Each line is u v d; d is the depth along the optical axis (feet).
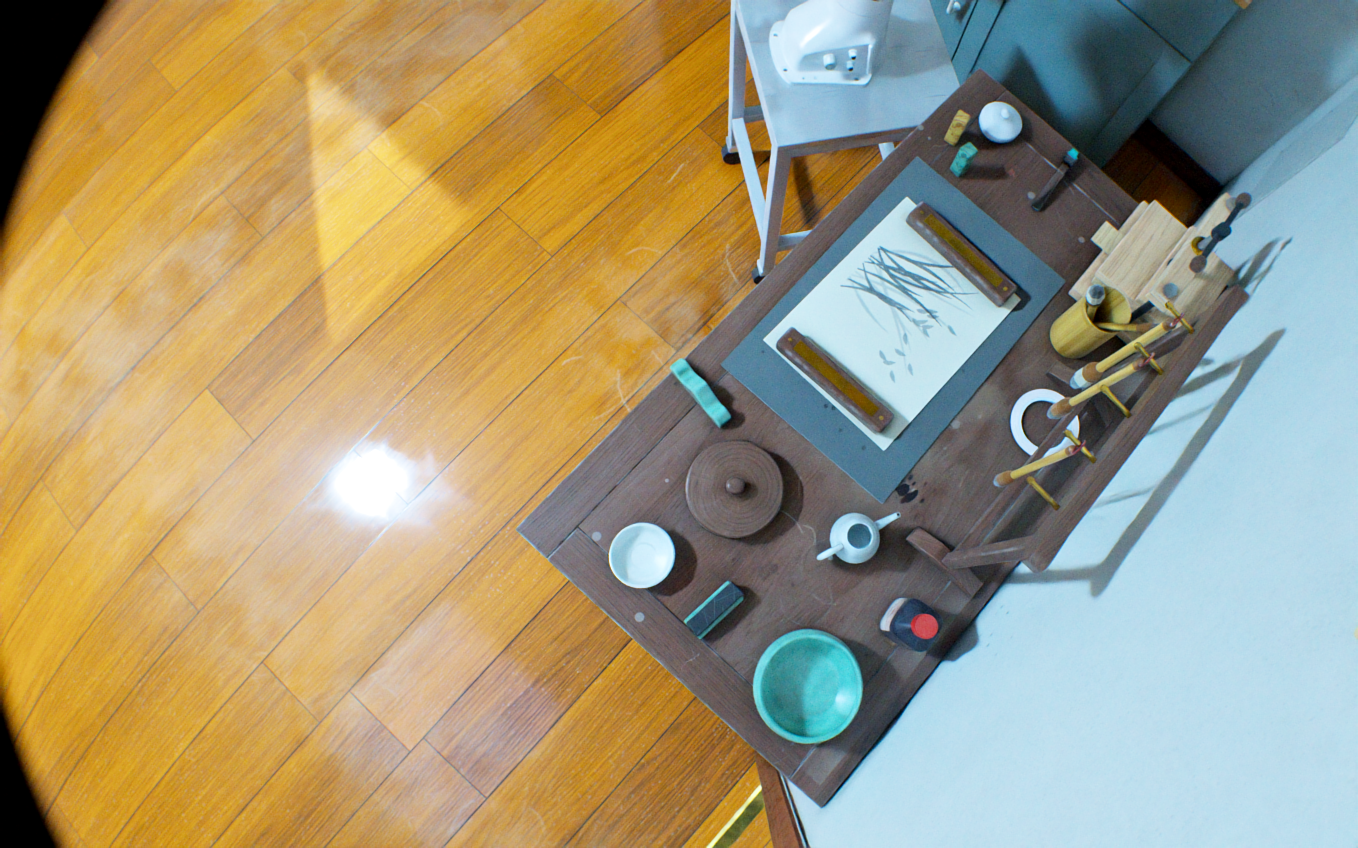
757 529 3.266
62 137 5.656
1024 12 5.456
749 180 5.642
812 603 3.330
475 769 5.276
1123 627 2.155
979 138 3.869
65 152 5.639
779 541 3.361
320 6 6.191
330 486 5.495
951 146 3.838
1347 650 1.297
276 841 4.984
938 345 3.613
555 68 6.346
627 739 5.452
